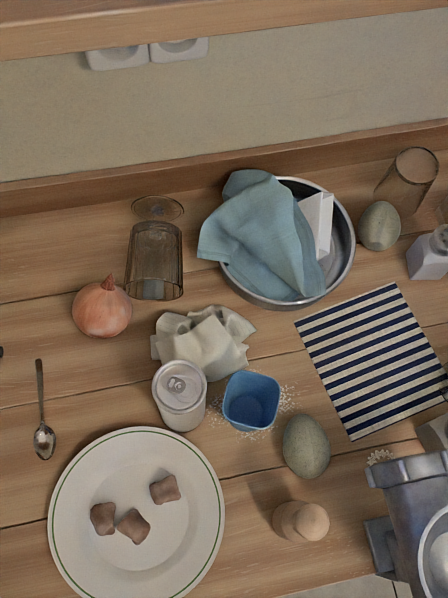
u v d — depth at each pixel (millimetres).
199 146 819
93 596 684
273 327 827
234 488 751
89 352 800
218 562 721
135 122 744
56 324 811
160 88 696
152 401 782
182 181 863
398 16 669
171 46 605
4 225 856
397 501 616
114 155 799
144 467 747
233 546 728
